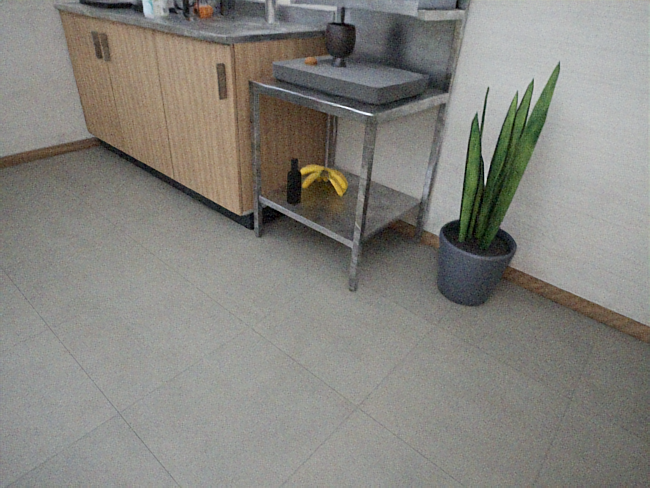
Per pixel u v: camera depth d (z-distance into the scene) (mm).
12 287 1650
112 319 1539
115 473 1074
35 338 1437
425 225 2083
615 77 1364
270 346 1478
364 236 1704
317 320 1604
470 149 1464
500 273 1628
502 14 1510
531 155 1513
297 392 1323
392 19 1765
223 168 1947
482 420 1276
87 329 1489
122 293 1663
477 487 1102
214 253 1935
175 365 1381
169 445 1148
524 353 1522
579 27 1376
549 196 1645
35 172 2540
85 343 1434
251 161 1924
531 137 1337
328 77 1520
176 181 2433
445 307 1713
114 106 2440
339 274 1858
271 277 1810
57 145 2750
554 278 1757
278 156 2047
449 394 1351
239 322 1568
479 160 1483
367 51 1899
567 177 1576
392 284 1821
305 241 2068
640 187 1434
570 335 1616
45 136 2682
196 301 1651
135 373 1343
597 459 1187
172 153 2203
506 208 1518
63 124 2735
